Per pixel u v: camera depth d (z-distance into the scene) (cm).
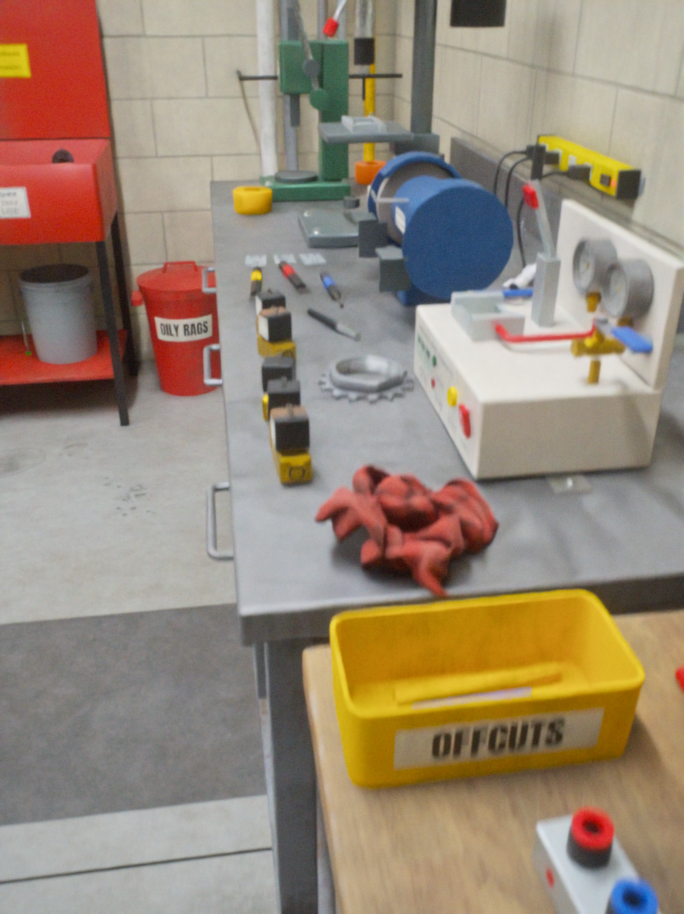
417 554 76.0
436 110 266.3
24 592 222.3
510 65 199.6
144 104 314.3
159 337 318.3
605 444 92.4
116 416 313.7
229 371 119.9
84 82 297.4
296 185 213.5
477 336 101.8
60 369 302.3
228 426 104.9
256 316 131.3
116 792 165.2
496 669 66.6
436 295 134.6
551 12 174.3
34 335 304.9
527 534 84.0
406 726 54.8
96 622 209.7
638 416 91.3
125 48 304.8
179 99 315.1
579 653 66.3
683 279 84.5
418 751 56.0
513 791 57.1
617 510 87.8
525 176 191.2
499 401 88.1
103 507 258.6
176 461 283.7
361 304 145.1
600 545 82.3
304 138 327.8
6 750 174.5
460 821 55.1
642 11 138.5
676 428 104.0
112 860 153.9
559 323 107.5
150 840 157.5
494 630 64.8
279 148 328.2
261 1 287.5
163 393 331.4
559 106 173.6
